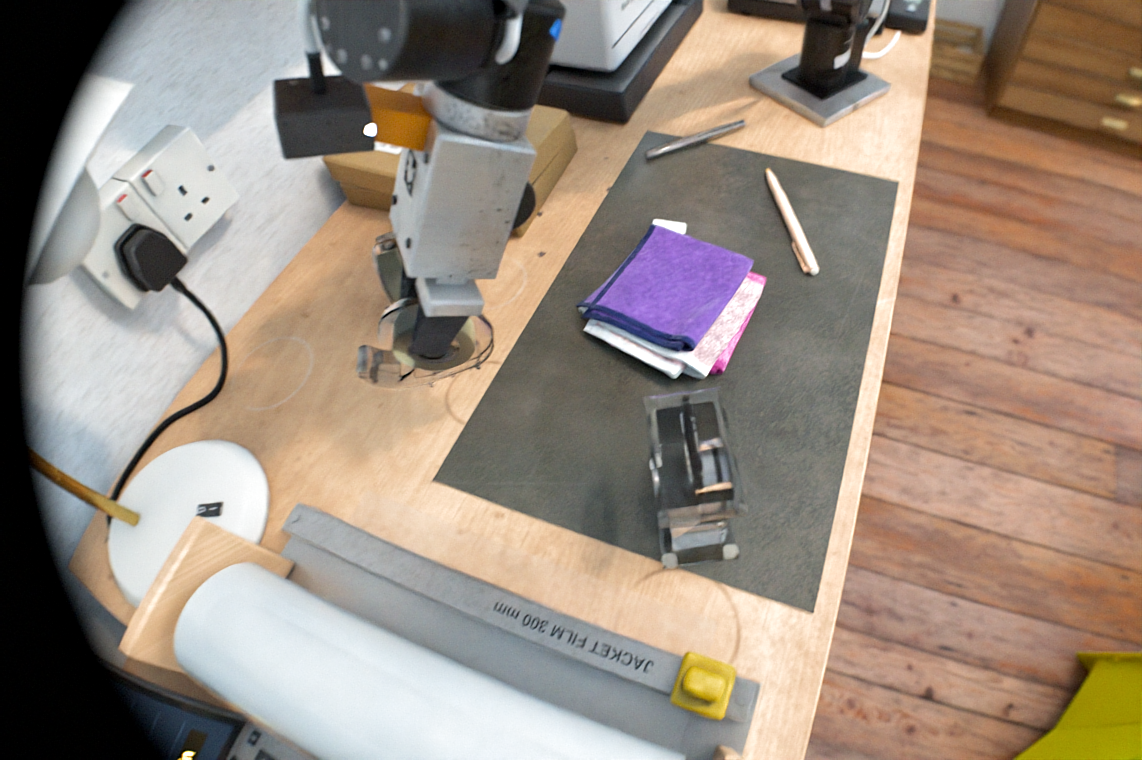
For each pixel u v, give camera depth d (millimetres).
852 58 736
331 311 563
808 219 626
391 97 271
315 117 239
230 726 435
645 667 362
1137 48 1765
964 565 1275
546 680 378
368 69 210
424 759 268
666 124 728
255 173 547
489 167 291
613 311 516
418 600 407
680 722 364
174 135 429
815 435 481
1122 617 1190
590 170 678
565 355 529
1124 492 1358
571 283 578
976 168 2058
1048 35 1857
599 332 525
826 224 621
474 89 263
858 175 666
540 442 480
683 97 762
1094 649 1156
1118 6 1686
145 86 409
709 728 361
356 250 611
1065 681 1124
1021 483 1382
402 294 390
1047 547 1294
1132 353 1594
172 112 443
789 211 617
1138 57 1789
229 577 327
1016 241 1848
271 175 566
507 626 376
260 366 527
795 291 569
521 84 271
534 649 390
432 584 392
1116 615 1194
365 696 285
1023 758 951
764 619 402
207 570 338
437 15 205
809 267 575
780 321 548
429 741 273
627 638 394
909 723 1097
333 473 466
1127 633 1170
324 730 276
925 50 837
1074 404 1503
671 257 551
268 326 554
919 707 1114
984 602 1227
